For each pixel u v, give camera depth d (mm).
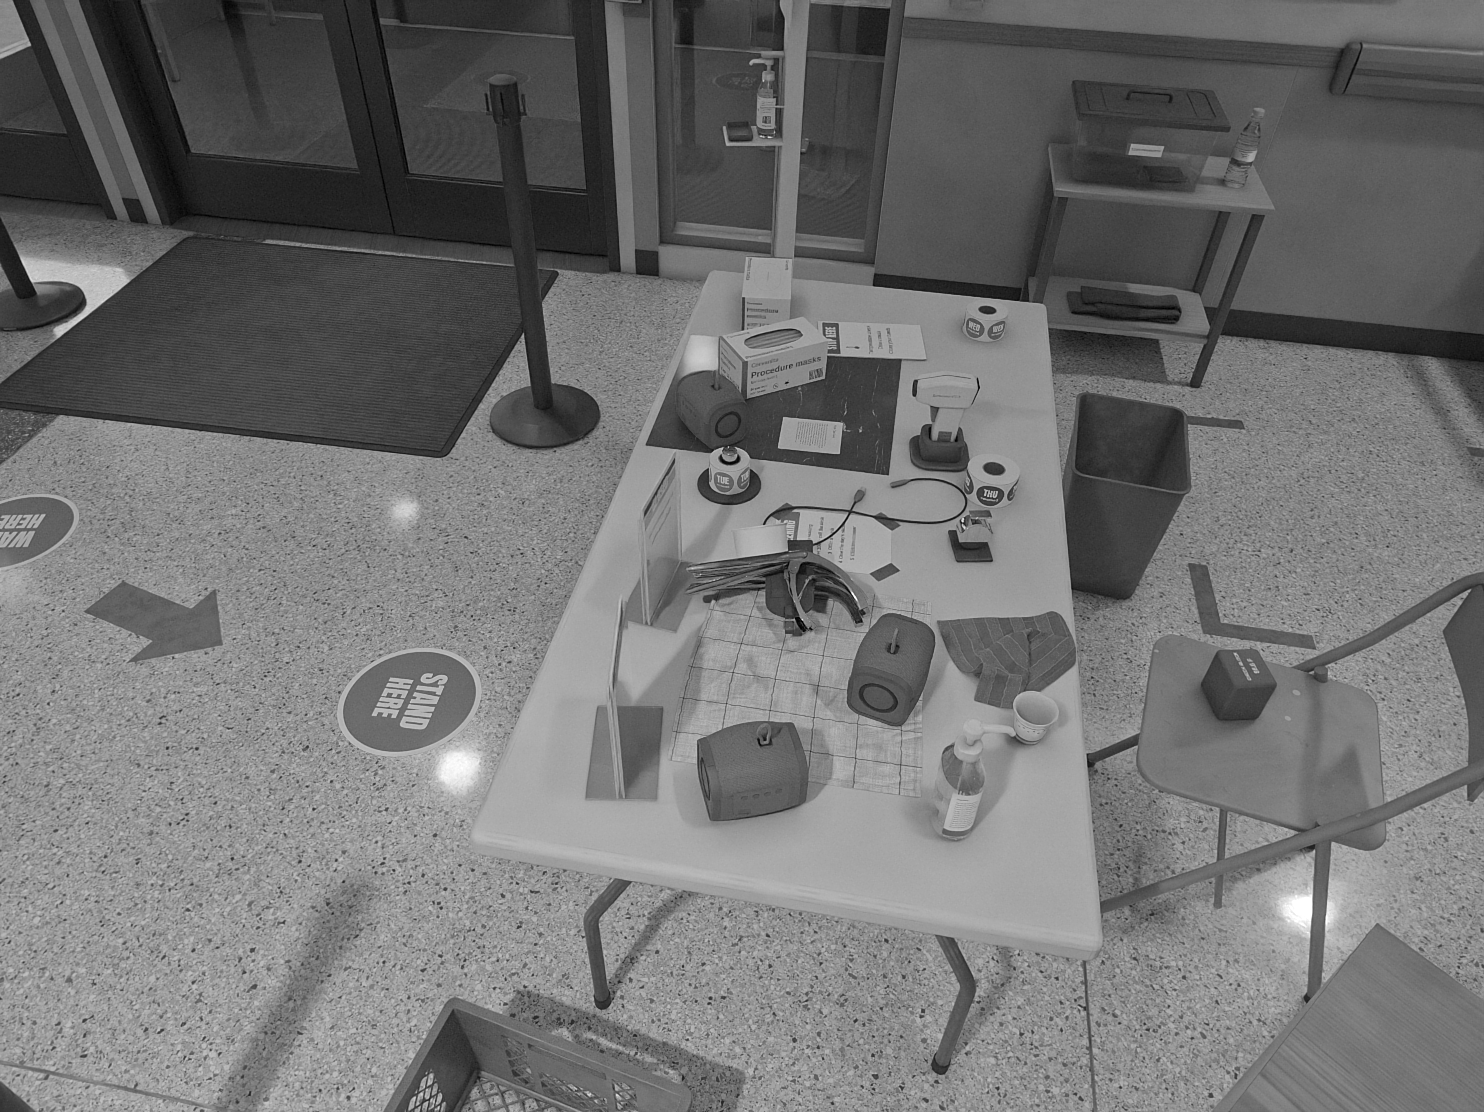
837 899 1199
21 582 2605
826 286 2301
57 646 2448
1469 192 3197
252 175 4018
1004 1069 1771
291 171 3977
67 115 3879
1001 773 1331
